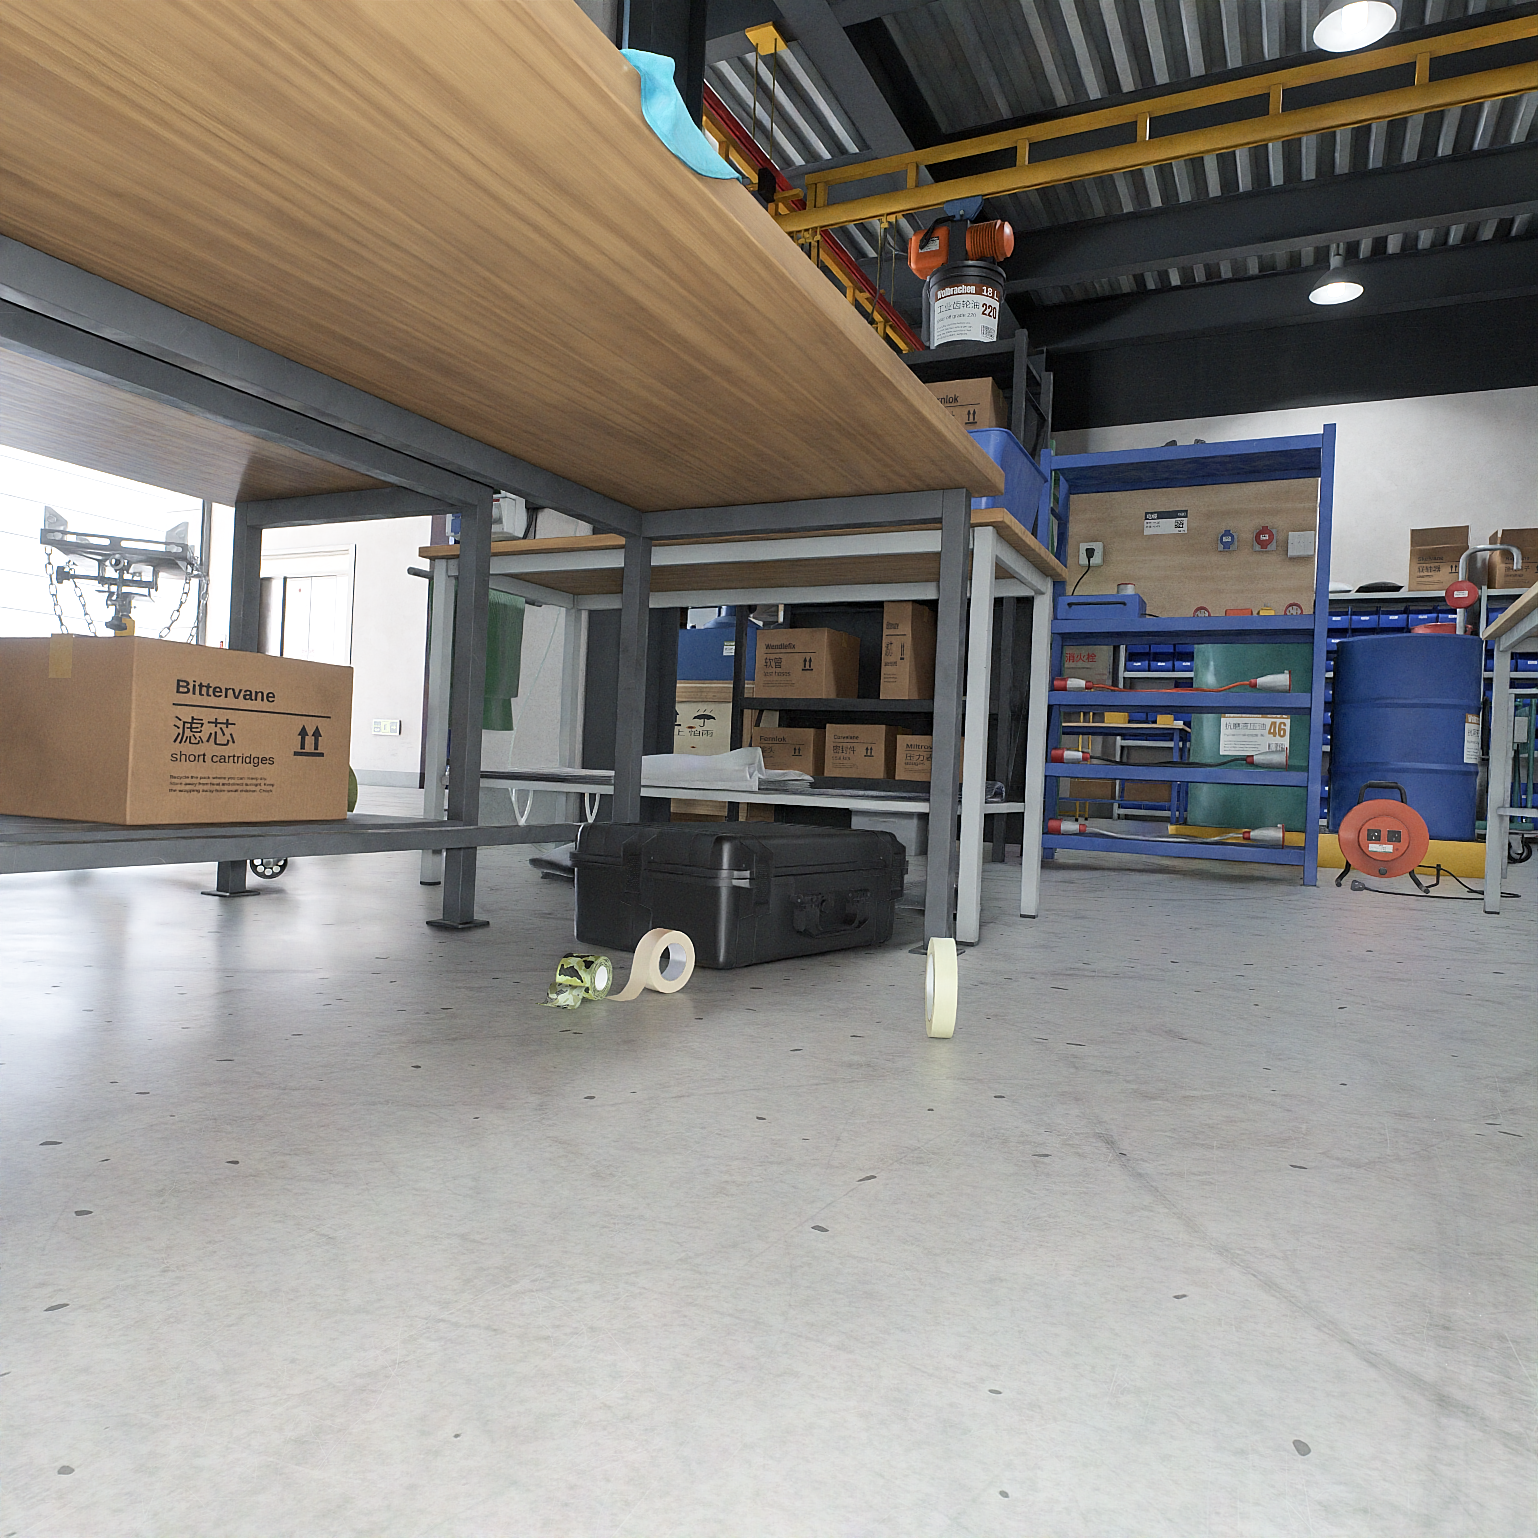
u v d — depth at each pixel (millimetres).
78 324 1196
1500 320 9631
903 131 7450
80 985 1341
